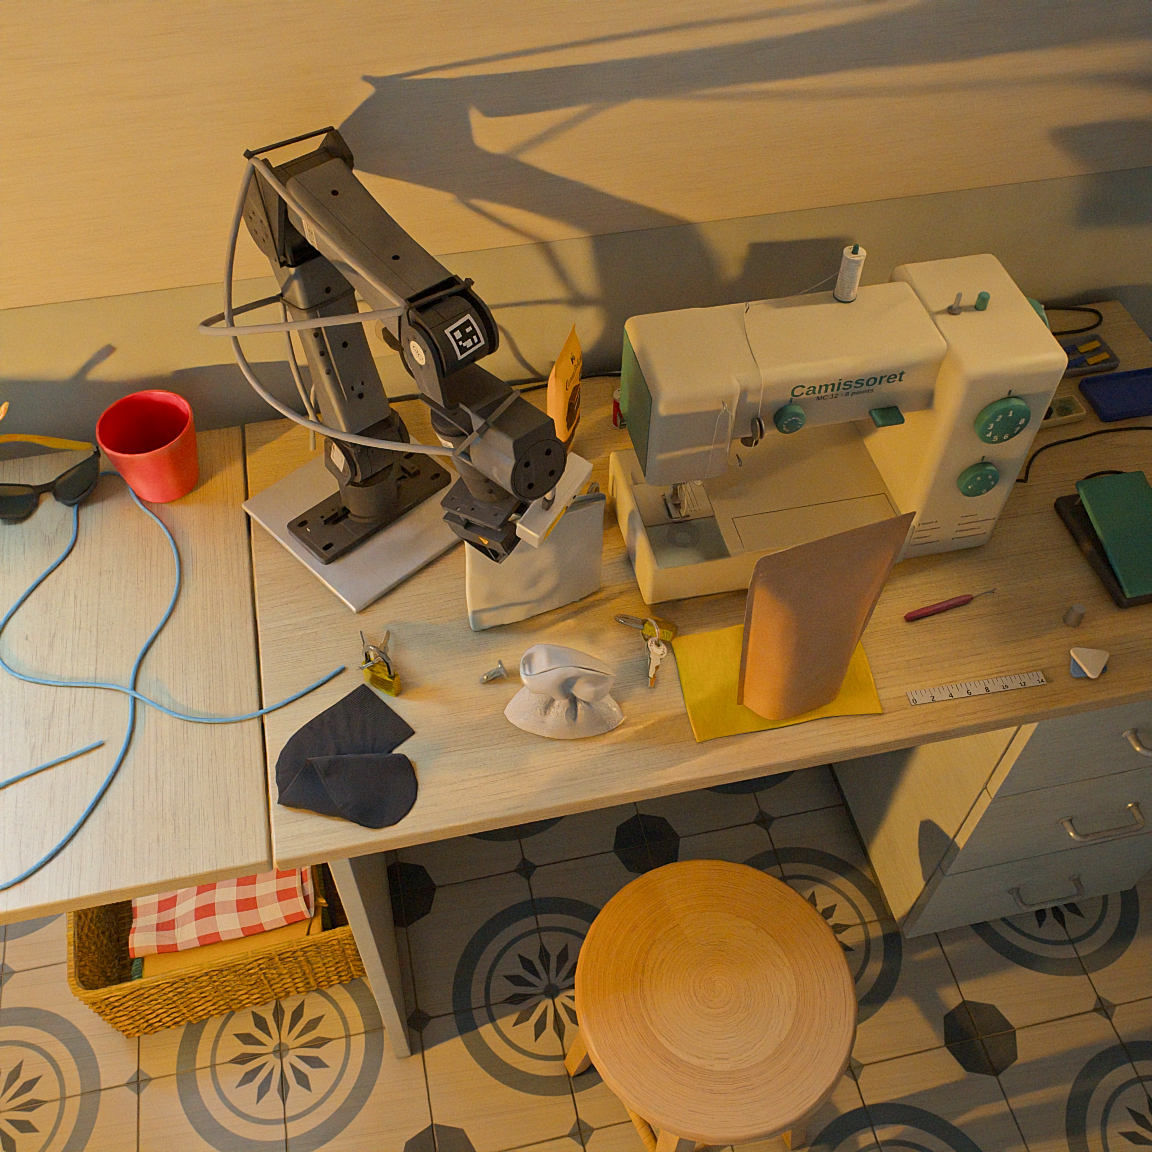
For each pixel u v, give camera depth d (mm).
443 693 1221
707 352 1123
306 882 1761
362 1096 1680
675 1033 1282
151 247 1228
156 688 1222
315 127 1089
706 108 1181
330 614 1283
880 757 1741
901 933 1839
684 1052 1270
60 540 1346
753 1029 1286
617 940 1346
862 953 1819
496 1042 1729
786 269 1489
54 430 1431
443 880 1886
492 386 995
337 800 1131
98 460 1381
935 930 1767
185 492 1384
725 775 1171
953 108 1270
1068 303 1649
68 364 1362
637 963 1330
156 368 1394
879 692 1228
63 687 1222
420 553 1327
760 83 1157
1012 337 1142
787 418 1132
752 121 1219
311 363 1185
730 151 1266
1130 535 1310
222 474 1412
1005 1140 1654
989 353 1127
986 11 1116
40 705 1208
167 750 1176
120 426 1365
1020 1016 1762
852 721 1206
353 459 1244
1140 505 1329
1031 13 1133
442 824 1129
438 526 1353
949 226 1493
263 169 993
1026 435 1199
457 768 1167
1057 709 1222
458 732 1192
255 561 1329
